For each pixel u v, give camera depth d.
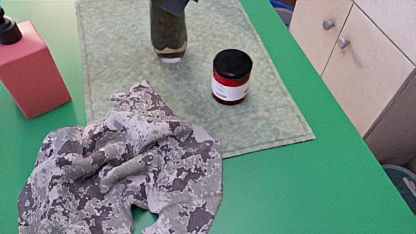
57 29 0.696
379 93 0.858
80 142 0.481
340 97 1.023
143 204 0.461
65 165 0.439
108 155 0.471
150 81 0.612
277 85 0.618
